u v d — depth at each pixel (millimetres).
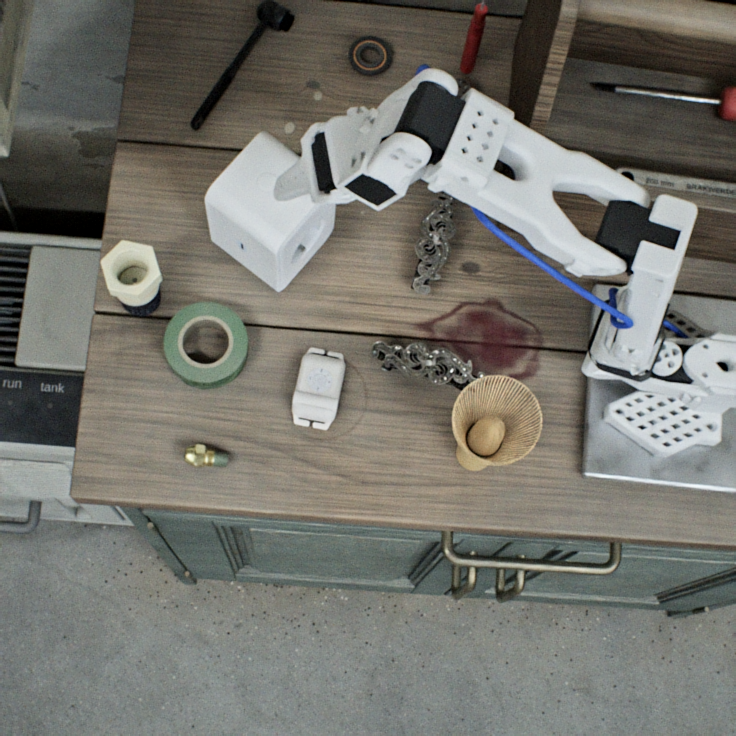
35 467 1273
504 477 923
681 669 1712
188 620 1678
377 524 925
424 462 921
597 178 710
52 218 1582
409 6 1063
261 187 861
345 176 717
